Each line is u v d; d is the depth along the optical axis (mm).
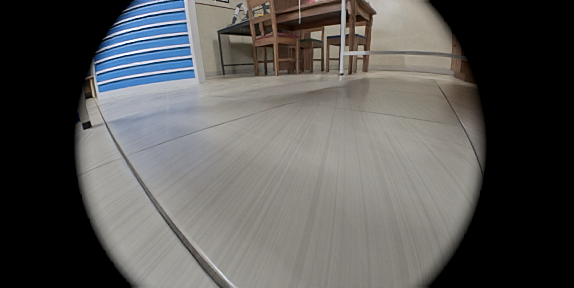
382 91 668
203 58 3603
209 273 94
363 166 185
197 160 216
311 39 2397
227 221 127
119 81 1407
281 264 96
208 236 115
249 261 98
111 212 133
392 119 332
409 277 80
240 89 937
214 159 217
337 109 420
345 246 103
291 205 139
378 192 146
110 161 225
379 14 2608
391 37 2634
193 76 1573
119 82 1408
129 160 225
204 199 150
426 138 242
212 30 3588
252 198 149
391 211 125
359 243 104
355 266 91
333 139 255
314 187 158
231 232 118
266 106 493
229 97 694
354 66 2178
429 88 765
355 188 153
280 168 190
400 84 900
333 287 82
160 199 150
